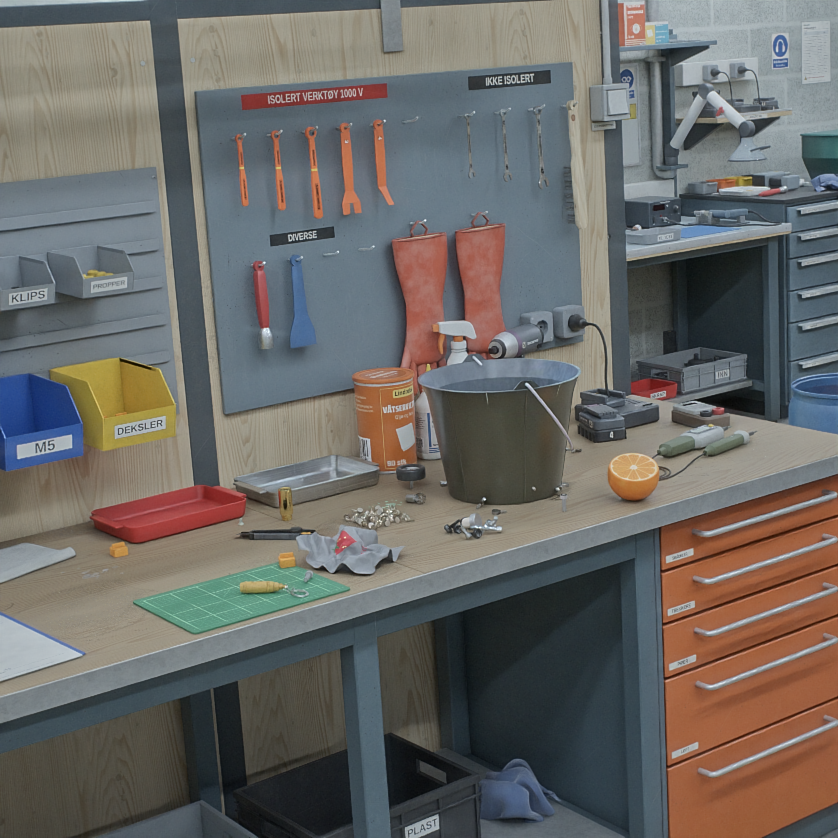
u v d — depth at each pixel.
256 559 3.016
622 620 3.312
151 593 2.863
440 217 3.720
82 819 3.426
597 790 3.559
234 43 3.371
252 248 3.448
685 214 7.878
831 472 3.480
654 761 3.361
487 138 3.765
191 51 3.317
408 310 3.664
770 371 7.475
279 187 3.422
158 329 3.357
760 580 3.470
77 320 3.250
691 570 3.343
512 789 3.502
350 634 2.866
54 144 3.177
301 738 3.723
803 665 3.593
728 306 7.761
